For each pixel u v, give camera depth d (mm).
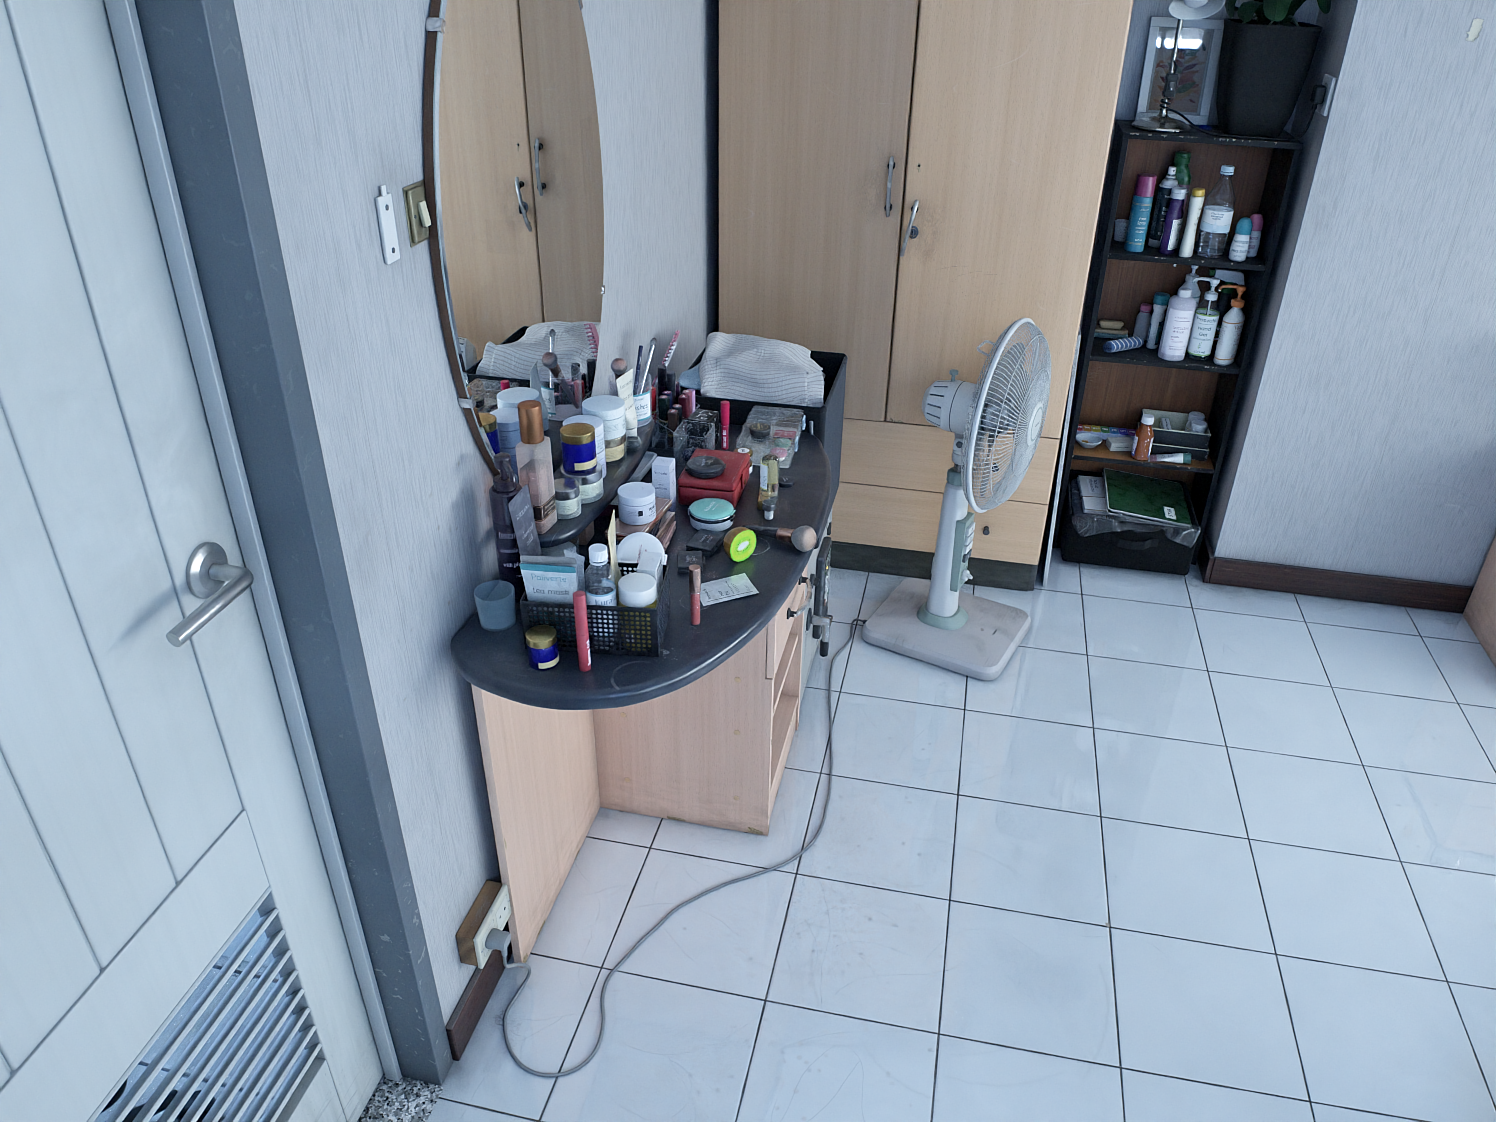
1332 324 2647
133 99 953
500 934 1729
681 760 2131
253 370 1086
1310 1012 1832
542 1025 1800
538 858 1909
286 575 1217
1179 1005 1845
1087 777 2349
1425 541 2868
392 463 1336
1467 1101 1684
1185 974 1901
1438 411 2693
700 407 2223
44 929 986
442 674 1546
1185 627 2863
